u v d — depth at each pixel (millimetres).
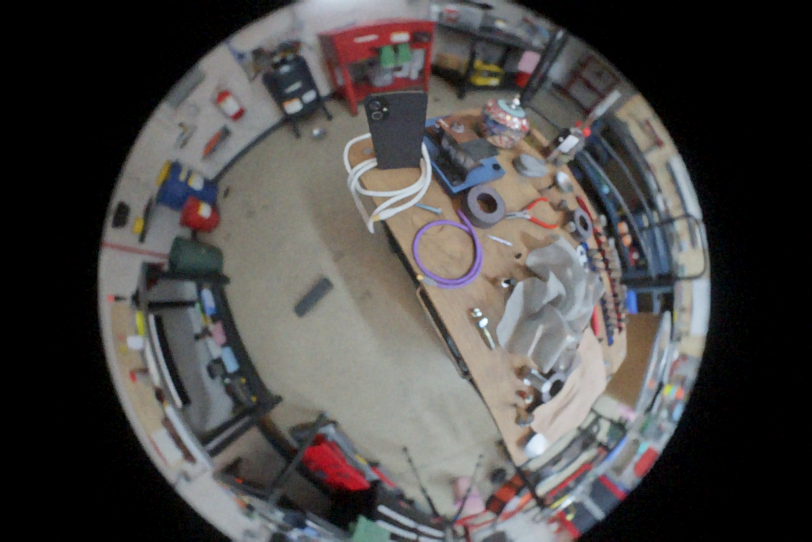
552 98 1237
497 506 733
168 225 722
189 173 700
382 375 1123
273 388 1120
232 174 1196
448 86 1217
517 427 270
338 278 1146
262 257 1156
